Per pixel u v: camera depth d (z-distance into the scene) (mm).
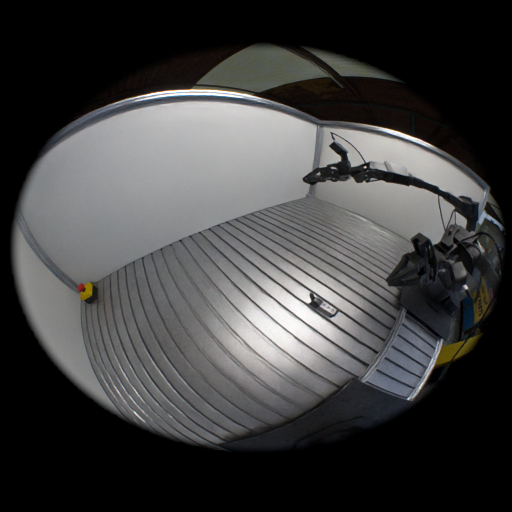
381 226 648
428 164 215
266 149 497
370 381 108
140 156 241
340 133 480
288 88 631
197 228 565
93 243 271
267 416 75
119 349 159
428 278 145
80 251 234
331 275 394
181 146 302
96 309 233
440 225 318
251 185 596
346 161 272
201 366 187
